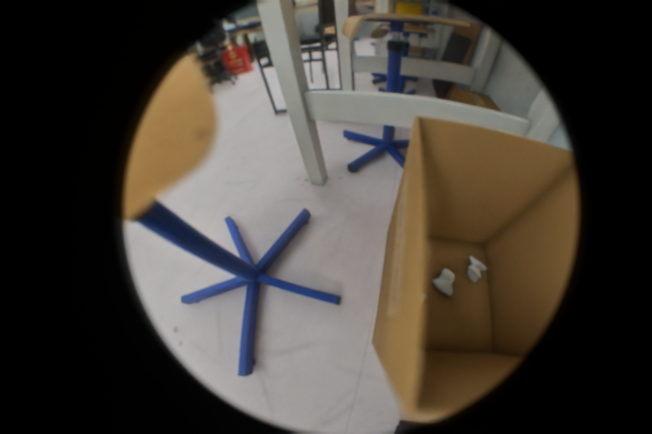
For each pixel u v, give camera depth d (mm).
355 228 629
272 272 547
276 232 634
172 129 83
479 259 525
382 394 343
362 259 562
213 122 95
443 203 427
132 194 78
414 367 92
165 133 81
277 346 419
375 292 500
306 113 490
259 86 1759
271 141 996
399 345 138
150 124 75
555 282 243
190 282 523
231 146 1012
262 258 522
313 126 552
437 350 390
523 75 424
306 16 4170
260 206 709
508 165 289
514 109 495
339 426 300
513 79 483
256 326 449
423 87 1441
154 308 456
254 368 381
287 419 307
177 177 92
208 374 358
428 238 584
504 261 421
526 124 342
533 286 299
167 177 89
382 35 901
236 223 665
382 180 758
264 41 2954
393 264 294
